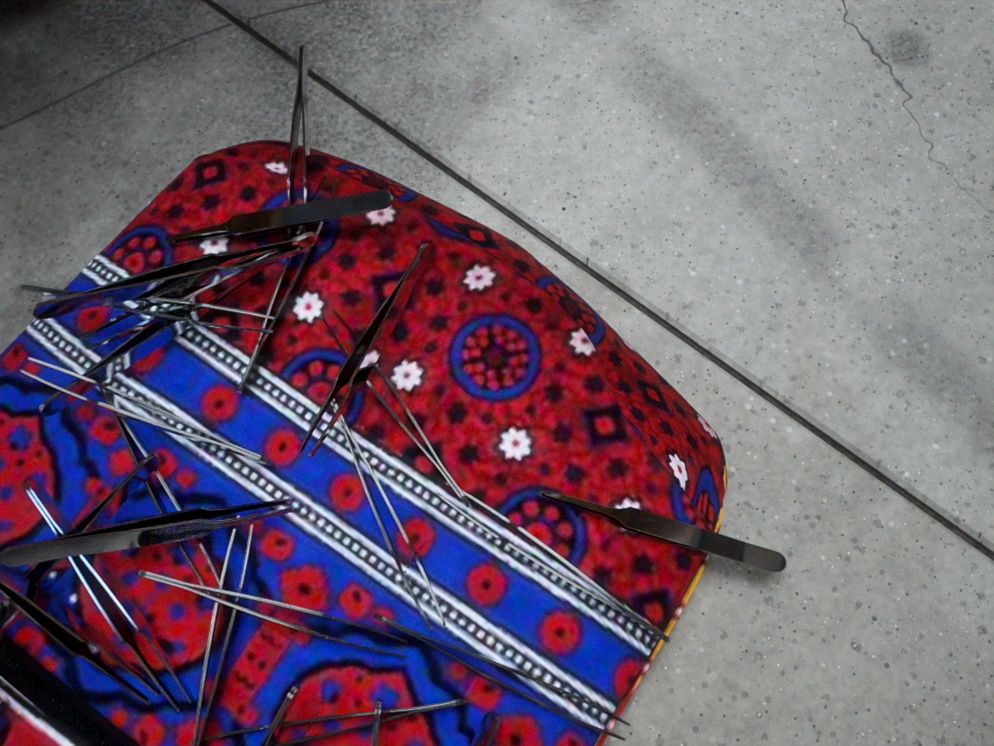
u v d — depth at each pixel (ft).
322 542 1.345
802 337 1.561
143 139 1.699
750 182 1.661
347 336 1.436
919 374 1.538
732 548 1.351
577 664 1.295
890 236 1.625
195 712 1.284
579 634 1.302
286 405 1.407
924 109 1.713
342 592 1.325
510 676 1.285
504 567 1.322
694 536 1.336
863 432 1.505
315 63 1.753
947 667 1.382
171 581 1.251
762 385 1.538
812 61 1.750
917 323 1.569
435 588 1.320
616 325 1.570
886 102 1.719
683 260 1.611
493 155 1.684
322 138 1.698
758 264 1.608
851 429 1.507
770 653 1.390
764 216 1.638
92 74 1.748
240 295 1.463
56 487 1.383
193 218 1.514
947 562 1.434
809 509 1.463
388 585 1.325
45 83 1.740
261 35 1.775
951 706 1.363
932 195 1.652
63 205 1.653
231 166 1.553
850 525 1.454
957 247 1.617
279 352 1.432
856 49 1.759
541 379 1.407
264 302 1.459
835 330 1.565
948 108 1.714
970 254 1.612
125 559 1.349
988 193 1.653
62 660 1.308
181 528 1.285
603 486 1.351
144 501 1.373
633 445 1.379
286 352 1.432
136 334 1.394
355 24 1.783
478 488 1.357
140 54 1.761
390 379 1.415
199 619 1.321
